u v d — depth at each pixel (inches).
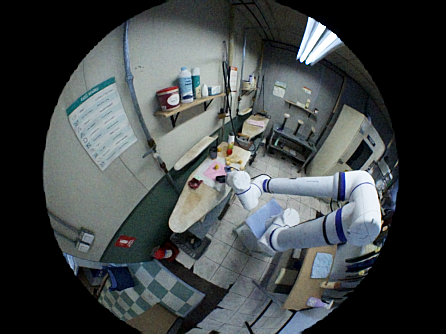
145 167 23.84
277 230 19.20
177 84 19.83
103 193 13.48
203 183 35.19
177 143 31.51
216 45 18.56
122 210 19.64
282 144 82.44
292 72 45.48
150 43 6.35
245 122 66.94
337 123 41.52
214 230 56.51
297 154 82.39
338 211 6.63
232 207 66.25
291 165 93.03
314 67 29.92
